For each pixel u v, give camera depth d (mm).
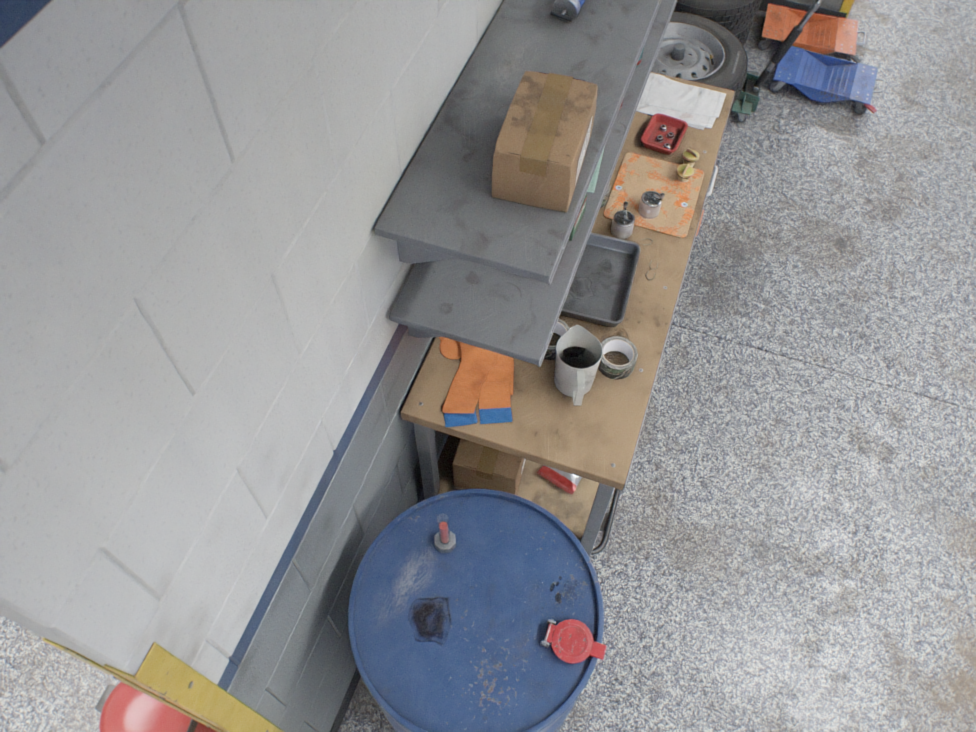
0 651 2565
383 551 1867
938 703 2493
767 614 2642
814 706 2488
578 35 1805
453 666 1729
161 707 2121
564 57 1762
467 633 1766
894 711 2480
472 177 1561
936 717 2471
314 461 1573
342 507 1840
